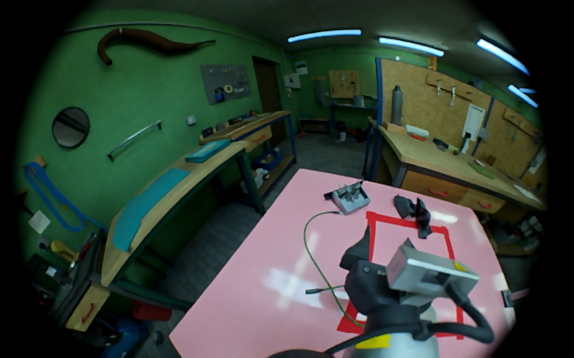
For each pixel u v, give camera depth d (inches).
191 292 27.76
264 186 60.95
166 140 32.42
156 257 28.80
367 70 68.19
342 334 4.58
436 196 13.22
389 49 40.53
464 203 8.10
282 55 78.32
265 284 9.81
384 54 47.05
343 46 61.36
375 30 25.21
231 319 6.71
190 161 30.41
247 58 50.68
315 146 104.55
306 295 8.42
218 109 49.73
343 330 4.85
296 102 122.48
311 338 4.93
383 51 45.40
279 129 115.49
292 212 16.69
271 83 87.81
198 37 21.75
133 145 20.94
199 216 52.29
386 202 14.42
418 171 14.17
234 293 9.04
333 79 91.64
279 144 119.51
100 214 11.40
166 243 35.71
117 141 15.20
